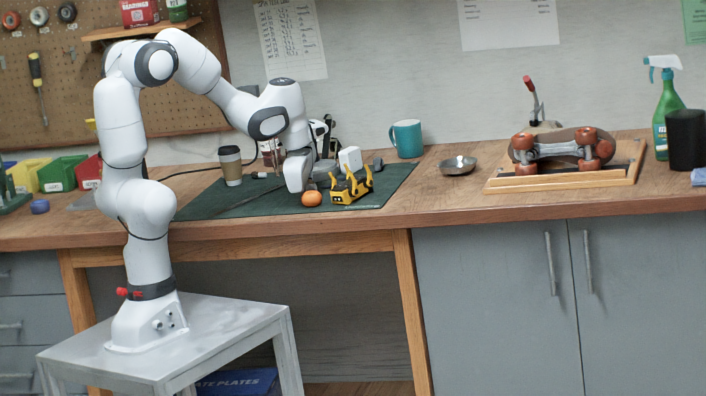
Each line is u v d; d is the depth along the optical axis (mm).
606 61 3829
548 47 3865
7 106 4404
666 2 3728
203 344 3290
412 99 4029
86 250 3799
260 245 3637
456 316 3555
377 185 3700
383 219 3448
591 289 3380
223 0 4104
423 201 3500
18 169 4346
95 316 3938
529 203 3344
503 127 3975
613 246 3375
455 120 4011
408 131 3899
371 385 4296
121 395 4149
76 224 3817
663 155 3494
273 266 4328
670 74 3444
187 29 4140
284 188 3821
